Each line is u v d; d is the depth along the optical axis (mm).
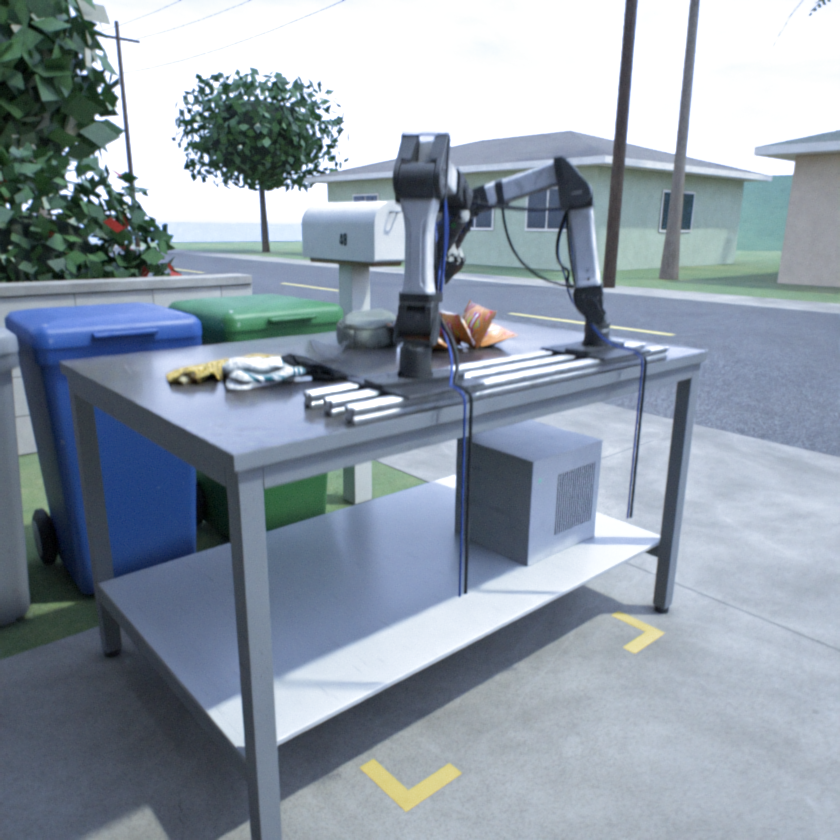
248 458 1064
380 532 2163
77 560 2154
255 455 1071
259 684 1181
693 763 1560
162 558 2313
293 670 1492
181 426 1184
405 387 1322
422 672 1867
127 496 2177
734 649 1983
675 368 1864
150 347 2071
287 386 1481
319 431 1164
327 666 1507
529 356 1684
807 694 1795
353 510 2326
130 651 1944
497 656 1939
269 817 1259
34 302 3449
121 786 1480
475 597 1792
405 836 1367
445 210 1331
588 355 1668
